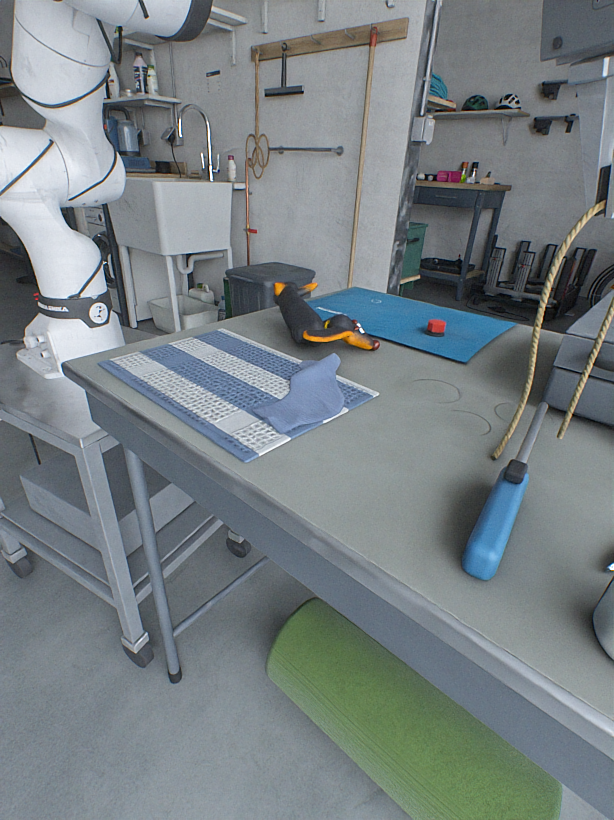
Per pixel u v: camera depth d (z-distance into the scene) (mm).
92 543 898
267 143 2156
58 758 763
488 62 3418
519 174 3545
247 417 452
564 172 3344
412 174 1875
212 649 949
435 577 285
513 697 261
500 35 3308
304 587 1100
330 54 1847
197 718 829
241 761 771
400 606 282
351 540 311
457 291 3694
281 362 585
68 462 993
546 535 323
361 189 1971
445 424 462
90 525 864
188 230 2231
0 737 787
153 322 2880
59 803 710
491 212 3782
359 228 2047
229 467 380
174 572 1124
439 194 3504
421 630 296
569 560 303
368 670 746
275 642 812
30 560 1137
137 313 2824
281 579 1118
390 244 1971
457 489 367
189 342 636
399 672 752
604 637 241
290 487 360
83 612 1013
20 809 701
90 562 872
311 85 1954
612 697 223
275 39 1992
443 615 263
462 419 474
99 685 873
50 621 990
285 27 1939
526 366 617
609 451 429
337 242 2156
